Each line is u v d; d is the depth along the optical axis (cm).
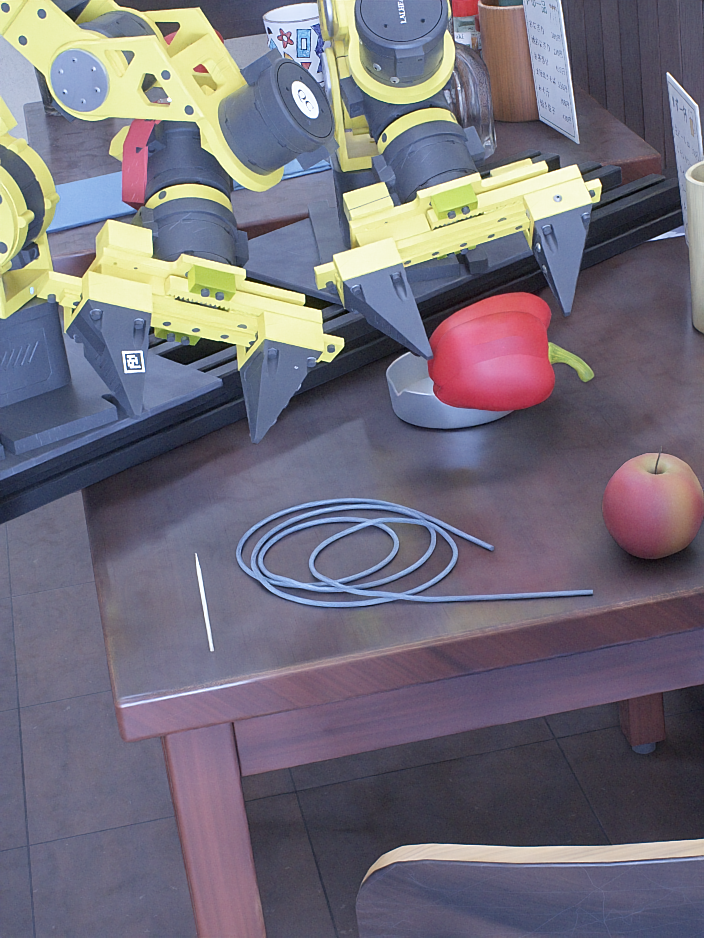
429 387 152.5
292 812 228.7
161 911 215.1
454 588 125.2
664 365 152.4
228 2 282.0
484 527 132.1
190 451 148.2
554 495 135.1
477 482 138.2
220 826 125.1
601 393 149.1
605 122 210.9
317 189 201.5
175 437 148.5
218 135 130.8
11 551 296.1
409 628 121.4
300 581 128.3
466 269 162.4
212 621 125.0
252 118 130.0
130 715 118.1
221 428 151.3
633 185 178.5
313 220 174.7
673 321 160.0
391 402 152.0
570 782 227.8
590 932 84.5
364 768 235.0
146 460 147.5
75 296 126.1
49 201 142.4
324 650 120.3
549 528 130.9
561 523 131.4
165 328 131.6
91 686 258.8
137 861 223.7
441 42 136.7
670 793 223.7
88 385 146.7
